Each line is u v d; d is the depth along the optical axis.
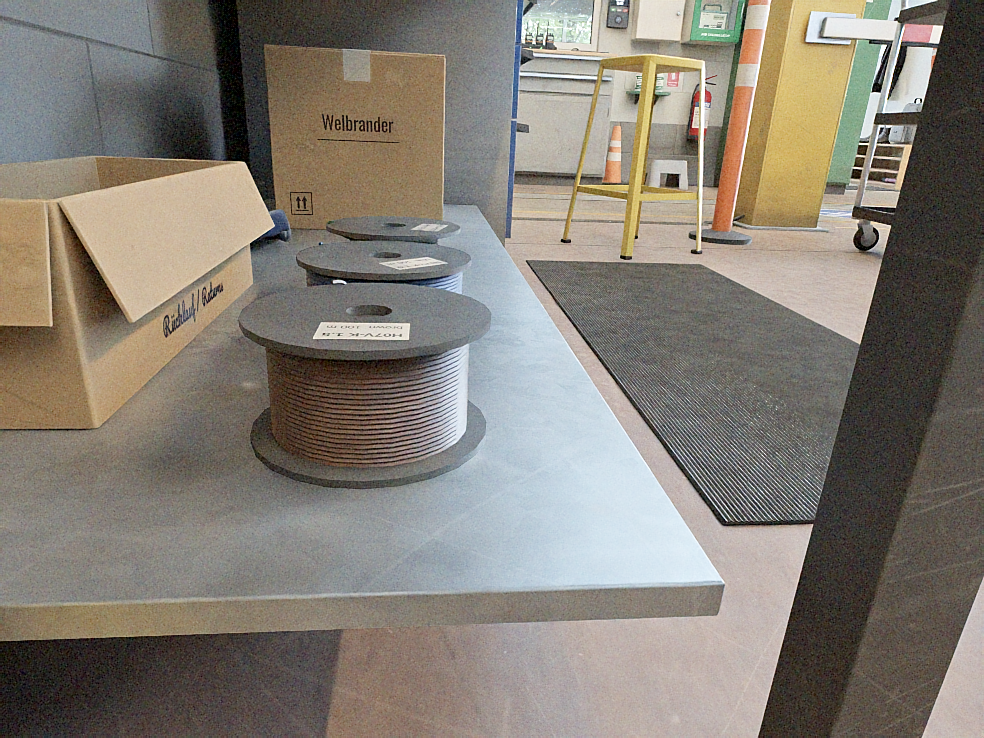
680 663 0.533
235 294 0.700
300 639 0.539
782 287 1.914
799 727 0.329
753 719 0.484
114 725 0.457
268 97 1.084
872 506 0.277
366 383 0.344
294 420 0.364
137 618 0.267
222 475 0.359
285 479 0.358
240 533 0.310
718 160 5.622
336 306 0.399
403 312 0.393
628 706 0.490
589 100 4.820
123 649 0.521
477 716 0.476
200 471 0.362
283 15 1.473
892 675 0.293
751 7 2.433
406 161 1.153
